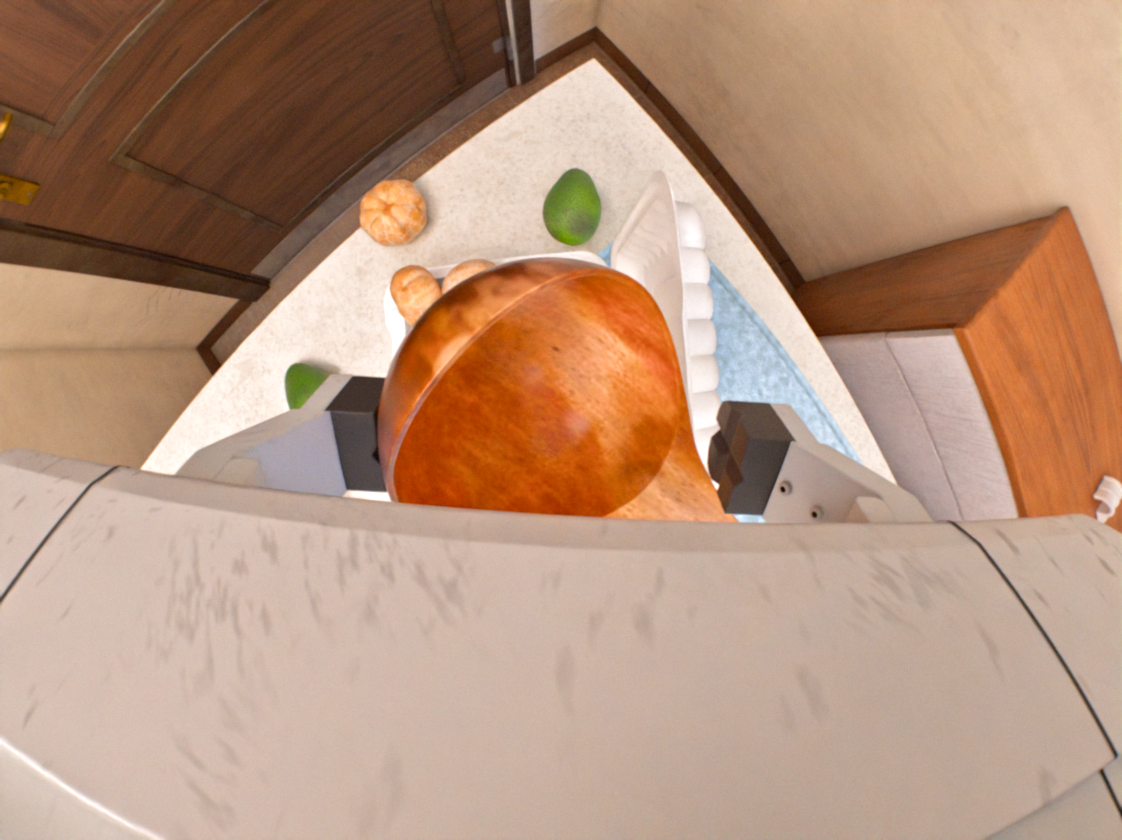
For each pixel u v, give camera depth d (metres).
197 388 1.192
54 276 0.598
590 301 0.096
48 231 0.514
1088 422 0.427
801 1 0.566
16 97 0.288
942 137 0.537
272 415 0.498
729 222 0.471
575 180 0.420
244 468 0.061
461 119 1.267
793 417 0.088
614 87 0.451
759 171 1.085
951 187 0.590
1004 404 0.425
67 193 0.498
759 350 0.485
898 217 0.761
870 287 0.796
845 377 0.767
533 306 0.098
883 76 0.554
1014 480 0.448
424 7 0.742
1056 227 0.393
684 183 0.466
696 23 0.832
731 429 0.091
